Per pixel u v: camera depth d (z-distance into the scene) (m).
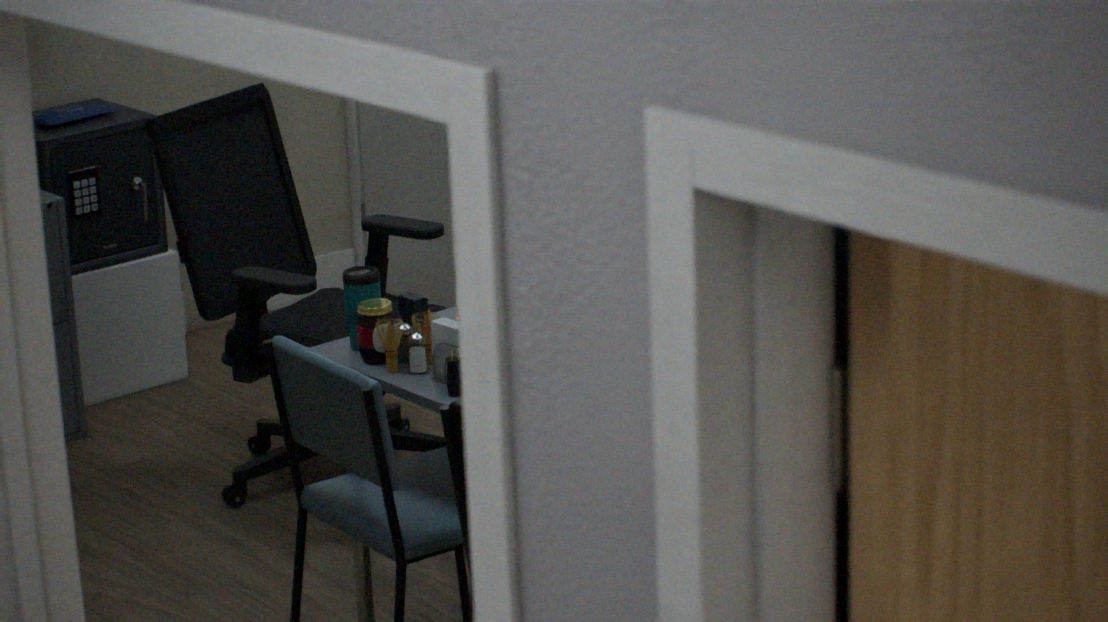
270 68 2.221
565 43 1.919
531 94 1.965
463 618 5.935
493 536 2.117
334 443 5.340
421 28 2.056
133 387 7.617
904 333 1.923
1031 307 2.016
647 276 1.906
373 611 5.798
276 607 6.104
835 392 1.965
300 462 7.027
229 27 2.258
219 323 8.244
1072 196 1.570
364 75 2.112
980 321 1.979
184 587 6.233
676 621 1.953
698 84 1.815
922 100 1.651
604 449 1.994
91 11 2.447
